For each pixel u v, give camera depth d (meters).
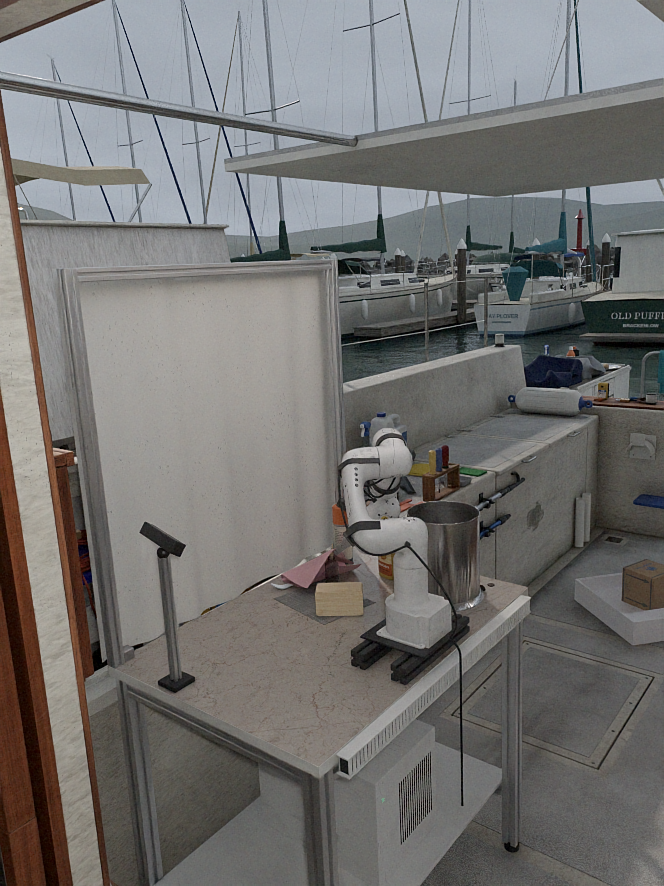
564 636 3.496
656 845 2.258
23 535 0.871
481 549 3.523
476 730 2.832
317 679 1.671
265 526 2.202
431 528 1.924
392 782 1.843
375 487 1.933
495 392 4.890
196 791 2.160
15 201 0.823
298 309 2.209
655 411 4.493
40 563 0.893
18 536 0.867
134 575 1.837
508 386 5.044
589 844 2.270
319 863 1.454
